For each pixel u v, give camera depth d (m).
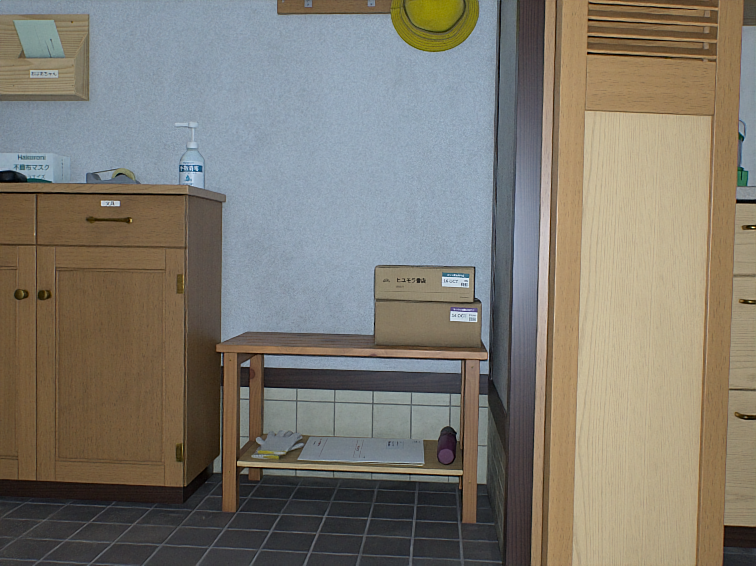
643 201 1.264
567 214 1.237
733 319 1.703
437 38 2.133
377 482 2.225
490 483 2.052
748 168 2.129
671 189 1.269
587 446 1.270
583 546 1.277
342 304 2.238
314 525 1.867
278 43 2.222
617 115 1.251
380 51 2.199
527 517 1.465
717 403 1.287
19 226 1.955
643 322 1.273
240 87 2.236
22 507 1.958
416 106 2.197
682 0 1.267
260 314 2.259
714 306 1.278
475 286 2.204
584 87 1.231
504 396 1.735
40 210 1.949
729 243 1.277
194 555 1.673
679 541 1.300
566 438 1.254
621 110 1.243
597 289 1.260
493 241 2.113
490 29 2.171
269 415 2.264
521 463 1.462
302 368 2.252
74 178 2.289
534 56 1.428
